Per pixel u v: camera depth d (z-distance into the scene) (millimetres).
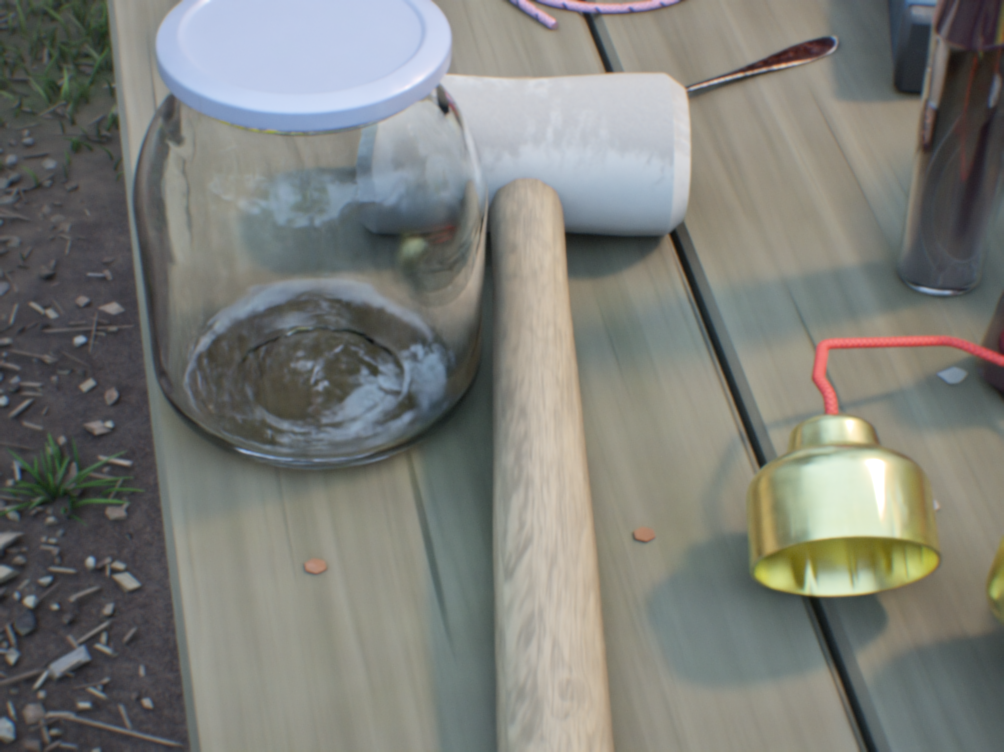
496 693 699
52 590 1772
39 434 1908
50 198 2142
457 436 806
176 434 804
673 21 1002
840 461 715
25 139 2199
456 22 998
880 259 882
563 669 688
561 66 975
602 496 785
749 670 728
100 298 2036
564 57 980
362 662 728
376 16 724
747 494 737
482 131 846
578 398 782
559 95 854
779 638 738
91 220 2116
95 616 1760
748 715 714
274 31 717
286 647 732
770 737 708
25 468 1872
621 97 853
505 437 760
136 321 2012
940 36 789
